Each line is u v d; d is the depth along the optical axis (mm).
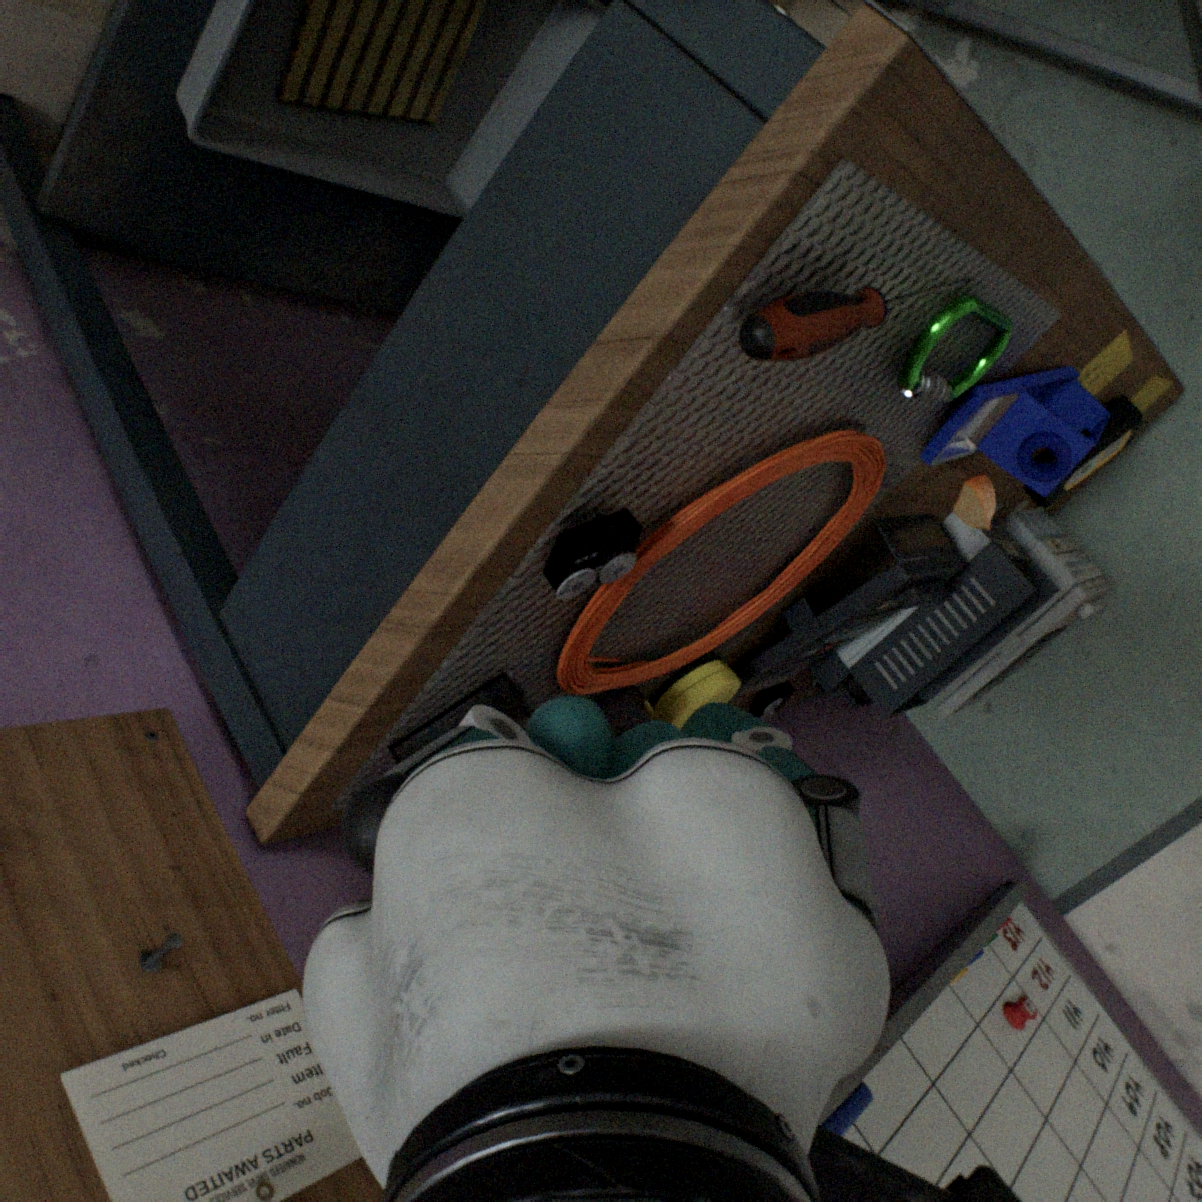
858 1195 169
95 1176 385
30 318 771
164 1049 437
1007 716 1238
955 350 564
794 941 144
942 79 349
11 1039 402
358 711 505
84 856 485
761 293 400
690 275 376
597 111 417
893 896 985
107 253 905
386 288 1086
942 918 1014
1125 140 1111
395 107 882
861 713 1236
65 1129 391
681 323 386
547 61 916
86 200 794
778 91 360
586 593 542
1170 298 1095
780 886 149
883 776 1155
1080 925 1186
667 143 397
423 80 875
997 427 671
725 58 373
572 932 137
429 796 157
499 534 441
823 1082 140
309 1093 467
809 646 786
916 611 866
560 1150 106
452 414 477
